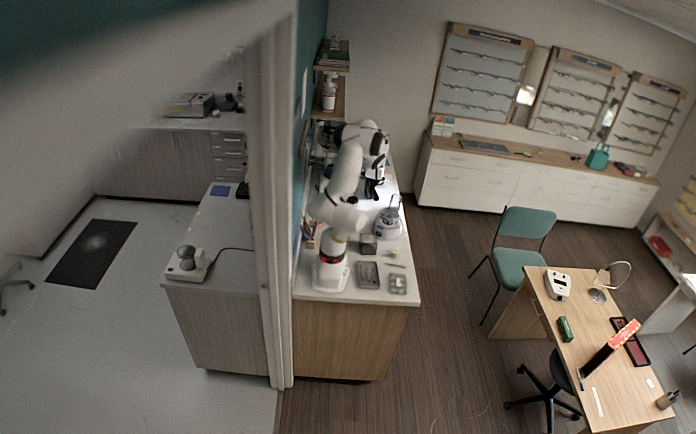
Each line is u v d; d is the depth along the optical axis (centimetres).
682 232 316.9
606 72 295.5
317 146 271.4
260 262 140.6
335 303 164.1
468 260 322.8
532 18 273.8
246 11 41.8
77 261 273.9
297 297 158.8
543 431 196.6
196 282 159.4
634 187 341.5
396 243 190.6
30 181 12.3
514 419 203.9
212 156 308.6
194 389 205.1
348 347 188.3
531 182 345.3
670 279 323.8
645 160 358.2
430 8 276.9
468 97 326.6
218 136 296.0
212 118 307.0
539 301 188.0
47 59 13.1
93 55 15.3
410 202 388.4
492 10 273.3
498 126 346.7
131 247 295.9
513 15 274.2
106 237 301.4
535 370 233.7
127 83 18.9
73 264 270.6
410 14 281.4
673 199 340.9
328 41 243.8
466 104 331.3
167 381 206.2
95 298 247.7
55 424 168.5
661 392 139.8
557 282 192.9
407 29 290.2
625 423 128.4
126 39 18.3
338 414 203.3
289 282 150.9
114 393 193.0
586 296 192.8
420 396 216.2
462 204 366.2
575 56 280.7
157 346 224.9
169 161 311.4
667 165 350.3
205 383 209.4
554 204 362.0
